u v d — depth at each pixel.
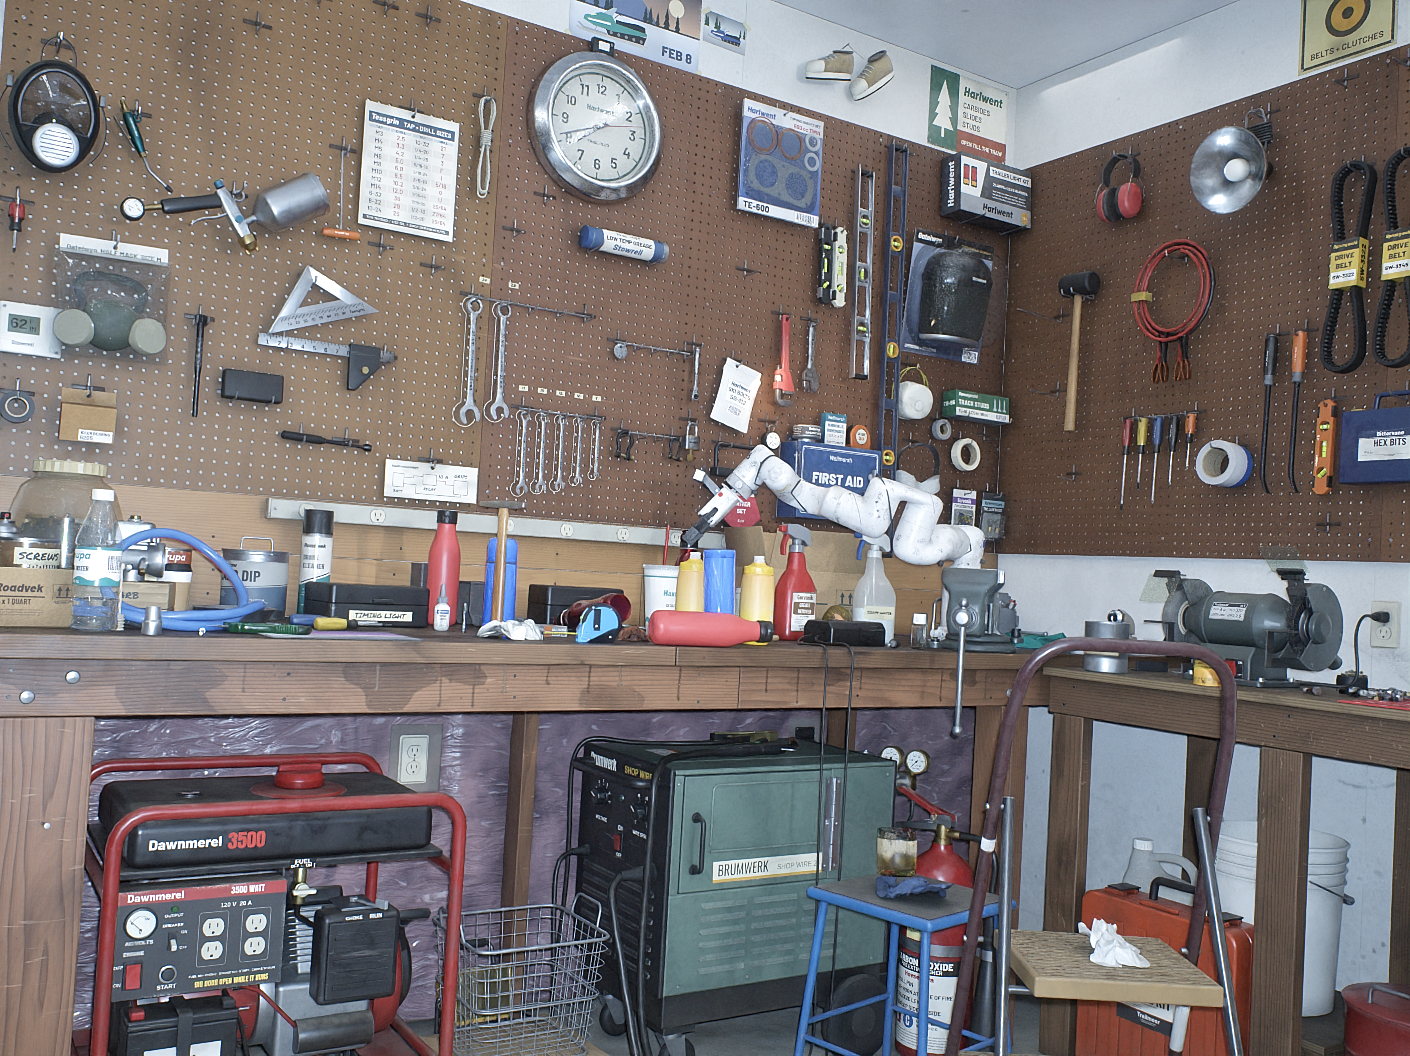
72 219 2.519
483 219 2.994
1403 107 2.905
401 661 2.153
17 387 2.463
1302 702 2.436
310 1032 2.262
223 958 2.105
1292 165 3.135
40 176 2.488
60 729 1.889
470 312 2.952
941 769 3.821
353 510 2.799
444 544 2.729
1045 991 1.920
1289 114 3.151
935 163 3.777
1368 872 2.880
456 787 2.970
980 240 3.879
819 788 2.632
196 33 2.645
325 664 2.105
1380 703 2.366
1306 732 2.448
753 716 3.429
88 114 2.534
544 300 3.081
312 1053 2.301
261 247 2.717
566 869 2.922
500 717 3.026
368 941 2.227
